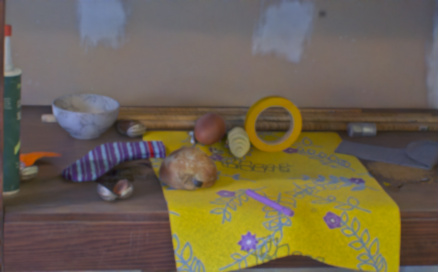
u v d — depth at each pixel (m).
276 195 2.217
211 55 2.696
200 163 2.205
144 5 2.637
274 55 2.721
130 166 2.325
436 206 2.225
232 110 2.686
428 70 2.793
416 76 2.793
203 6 2.659
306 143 2.506
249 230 2.112
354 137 2.577
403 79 2.790
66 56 2.642
